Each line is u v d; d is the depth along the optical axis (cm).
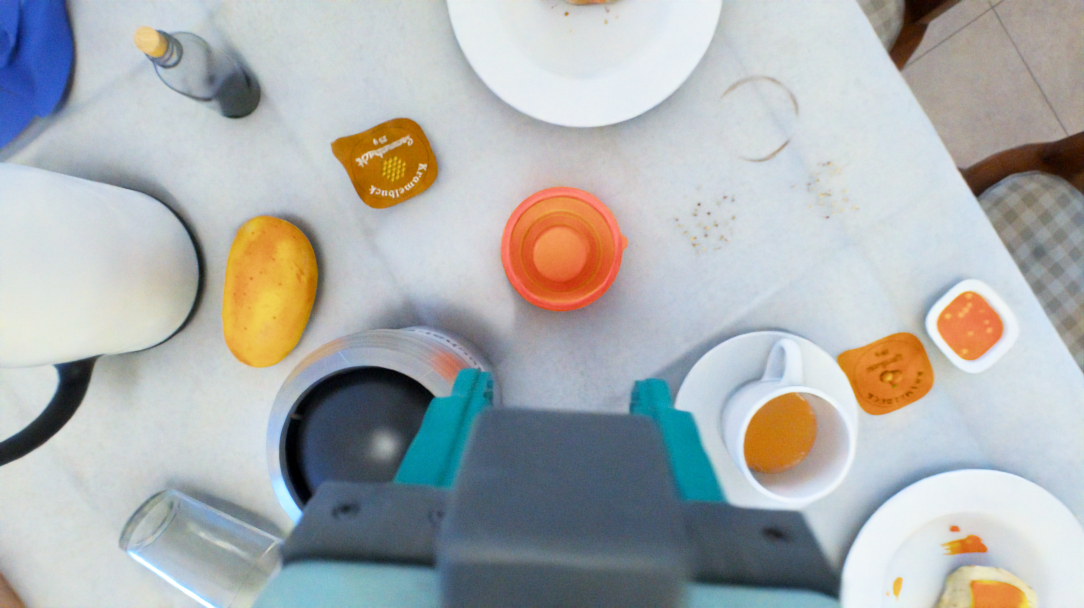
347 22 44.2
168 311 42.0
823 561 9.9
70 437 46.8
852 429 38.5
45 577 47.7
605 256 40.4
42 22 42.3
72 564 47.6
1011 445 46.6
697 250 45.4
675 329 45.9
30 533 47.4
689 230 45.3
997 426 46.5
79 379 39.2
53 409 37.6
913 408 46.4
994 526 46.3
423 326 44.3
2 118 44.3
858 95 44.5
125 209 38.5
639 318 45.8
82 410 46.6
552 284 43.5
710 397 45.2
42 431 36.0
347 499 10.9
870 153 44.8
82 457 46.9
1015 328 43.8
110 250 35.6
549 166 45.0
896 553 46.0
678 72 42.4
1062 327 72.7
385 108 44.6
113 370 46.3
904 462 46.7
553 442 9.0
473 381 18.0
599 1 42.3
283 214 45.3
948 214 45.2
